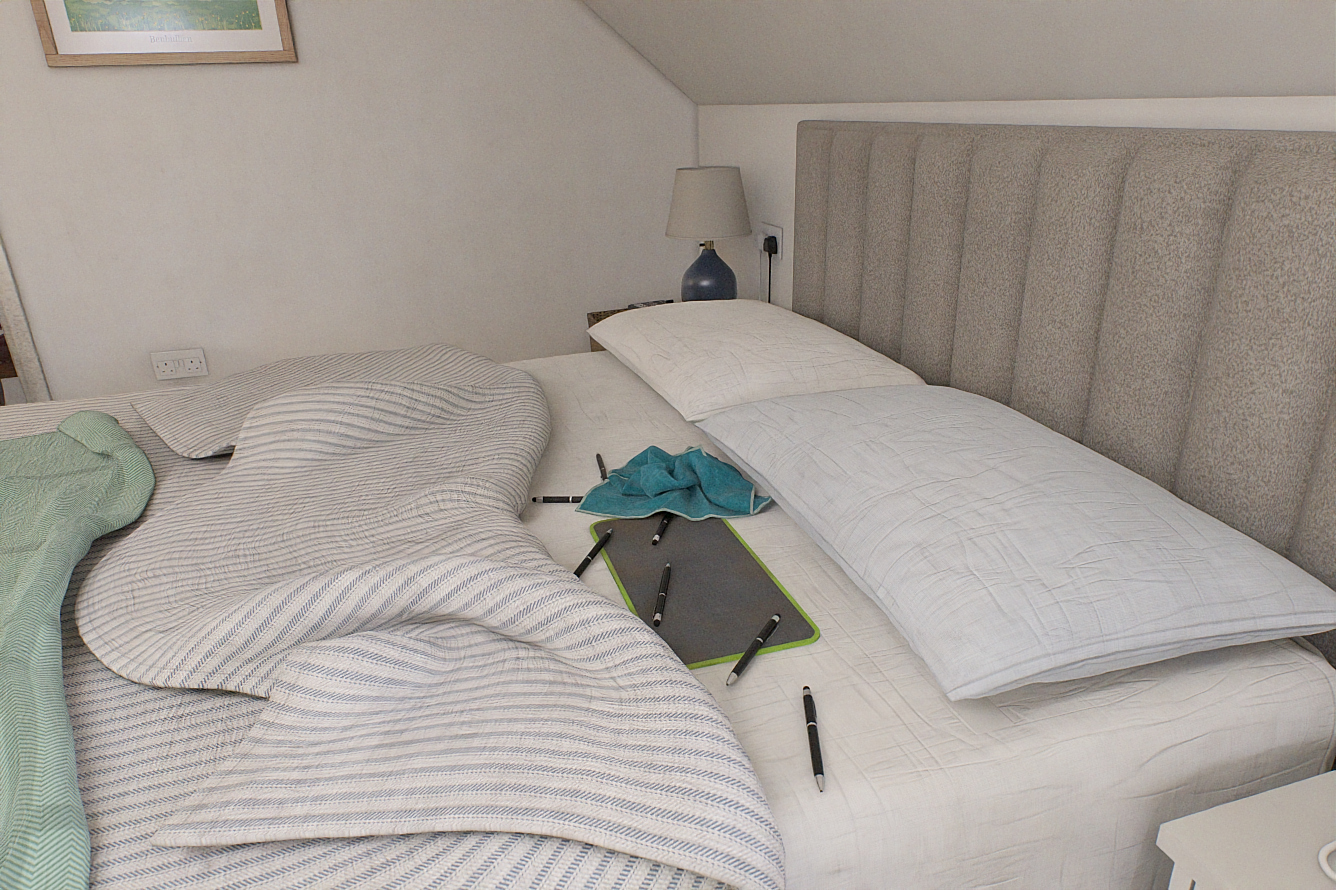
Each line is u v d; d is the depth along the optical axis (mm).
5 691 771
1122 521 872
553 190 2796
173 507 1180
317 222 2626
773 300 2461
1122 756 790
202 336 2645
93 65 2312
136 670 828
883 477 987
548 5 2601
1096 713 813
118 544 1138
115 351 2589
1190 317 1075
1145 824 825
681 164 2887
